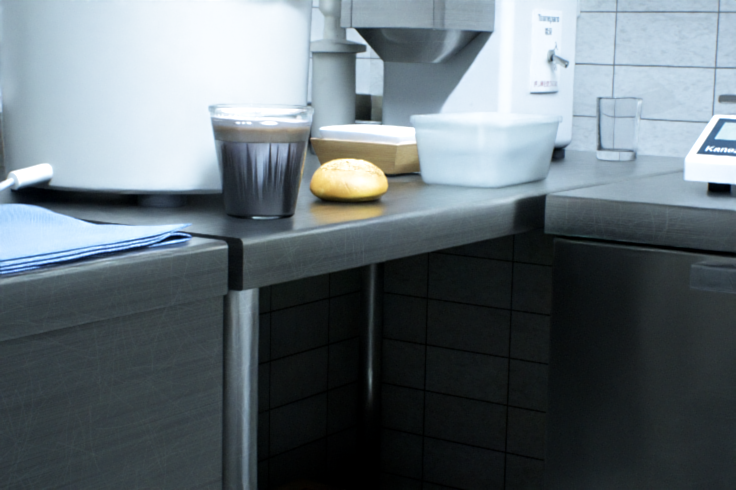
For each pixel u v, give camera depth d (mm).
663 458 1368
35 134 1222
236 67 1208
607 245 1377
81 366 907
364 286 2194
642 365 1370
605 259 1380
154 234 976
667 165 1790
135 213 1164
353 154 1561
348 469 2281
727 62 1890
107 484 938
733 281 1278
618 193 1419
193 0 1179
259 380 2056
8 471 863
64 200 1247
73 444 908
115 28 1174
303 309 2131
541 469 2119
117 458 944
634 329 1370
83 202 1235
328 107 1819
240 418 1087
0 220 1021
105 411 930
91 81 1186
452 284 2173
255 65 1221
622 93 1980
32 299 860
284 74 1254
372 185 1276
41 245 918
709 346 1329
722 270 1282
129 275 930
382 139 1536
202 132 1203
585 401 1409
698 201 1359
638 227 1344
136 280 936
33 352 870
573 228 1383
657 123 1955
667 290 1347
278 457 2115
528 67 1751
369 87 2221
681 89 1930
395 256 1205
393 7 1649
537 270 2087
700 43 1908
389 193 1369
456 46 1698
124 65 1180
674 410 1356
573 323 1407
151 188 1199
